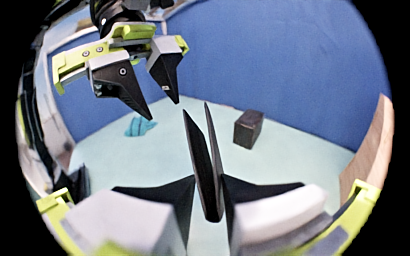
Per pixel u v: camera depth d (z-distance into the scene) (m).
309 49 0.226
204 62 0.587
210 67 0.572
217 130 0.441
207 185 0.089
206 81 0.645
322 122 0.293
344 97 0.183
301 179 0.206
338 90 0.199
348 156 0.178
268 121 0.458
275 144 0.337
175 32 0.614
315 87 0.272
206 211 0.065
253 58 0.397
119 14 0.061
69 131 0.361
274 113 0.446
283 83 0.362
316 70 0.244
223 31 0.417
